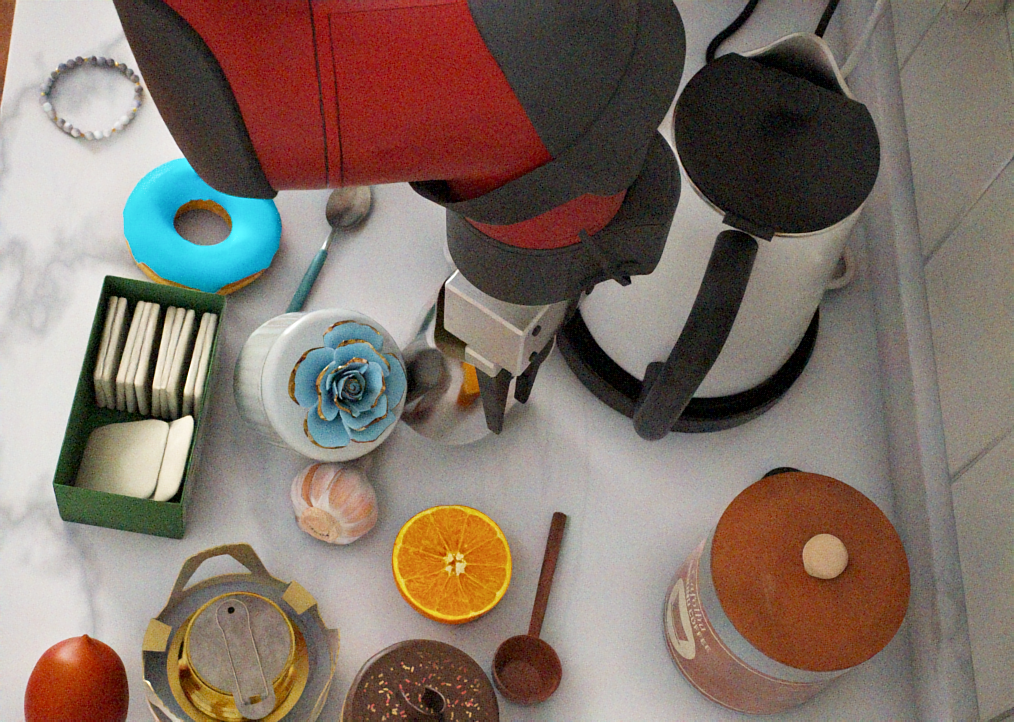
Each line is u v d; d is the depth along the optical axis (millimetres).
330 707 964
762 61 960
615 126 662
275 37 629
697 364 895
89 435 1007
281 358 947
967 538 1004
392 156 655
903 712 1022
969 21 1050
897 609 918
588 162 672
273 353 947
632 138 671
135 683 951
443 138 652
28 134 1086
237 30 621
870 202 1155
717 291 884
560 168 672
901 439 1073
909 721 1020
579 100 647
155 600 973
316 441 947
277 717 942
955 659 988
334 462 979
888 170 1129
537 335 820
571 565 1025
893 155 1135
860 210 928
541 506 1038
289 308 1055
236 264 1036
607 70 646
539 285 763
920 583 1028
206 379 987
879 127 1147
